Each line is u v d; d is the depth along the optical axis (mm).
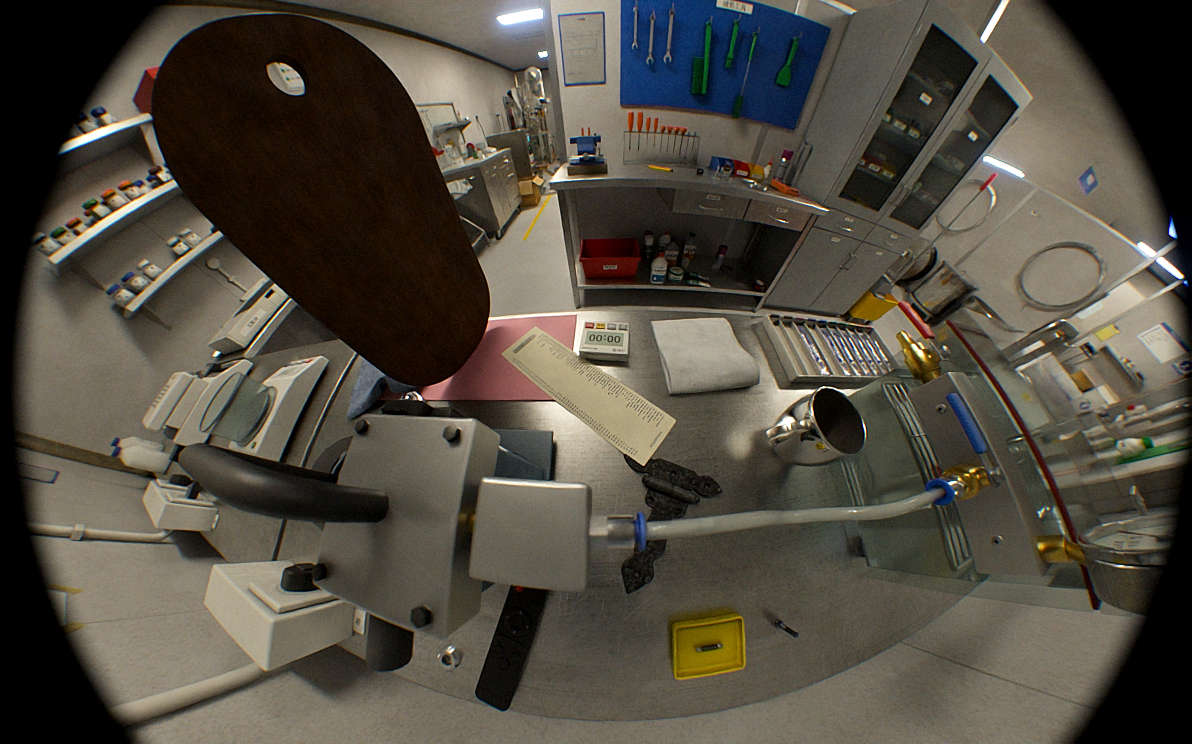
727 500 232
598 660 156
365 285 160
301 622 98
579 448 271
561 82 694
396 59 904
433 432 95
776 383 307
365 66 67
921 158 438
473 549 73
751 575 188
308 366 312
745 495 233
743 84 620
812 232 957
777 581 181
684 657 151
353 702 93
